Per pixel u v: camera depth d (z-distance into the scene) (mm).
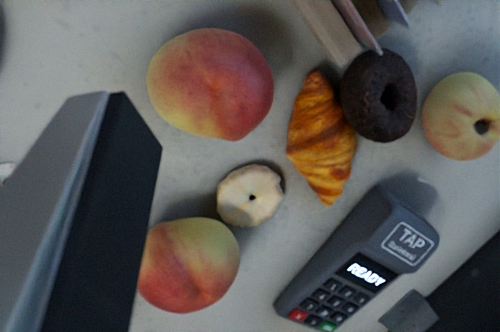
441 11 458
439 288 646
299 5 372
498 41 503
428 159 538
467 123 449
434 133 465
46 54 340
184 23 368
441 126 456
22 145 360
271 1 388
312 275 510
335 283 510
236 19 383
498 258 625
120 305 52
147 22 358
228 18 380
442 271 640
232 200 442
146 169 63
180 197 433
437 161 545
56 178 51
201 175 432
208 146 422
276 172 463
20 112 350
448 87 451
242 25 387
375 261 513
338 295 530
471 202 601
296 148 428
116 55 359
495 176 598
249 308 528
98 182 52
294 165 453
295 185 479
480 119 461
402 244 501
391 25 443
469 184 585
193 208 444
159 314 482
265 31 397
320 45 421
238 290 510
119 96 60
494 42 501
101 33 348
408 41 458
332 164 445
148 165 64
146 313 475
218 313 513
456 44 483
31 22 328
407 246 506
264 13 390
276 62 413
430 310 630
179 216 441
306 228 510
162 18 360
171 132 403
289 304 516
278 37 404
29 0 322
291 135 430
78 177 52
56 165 52
